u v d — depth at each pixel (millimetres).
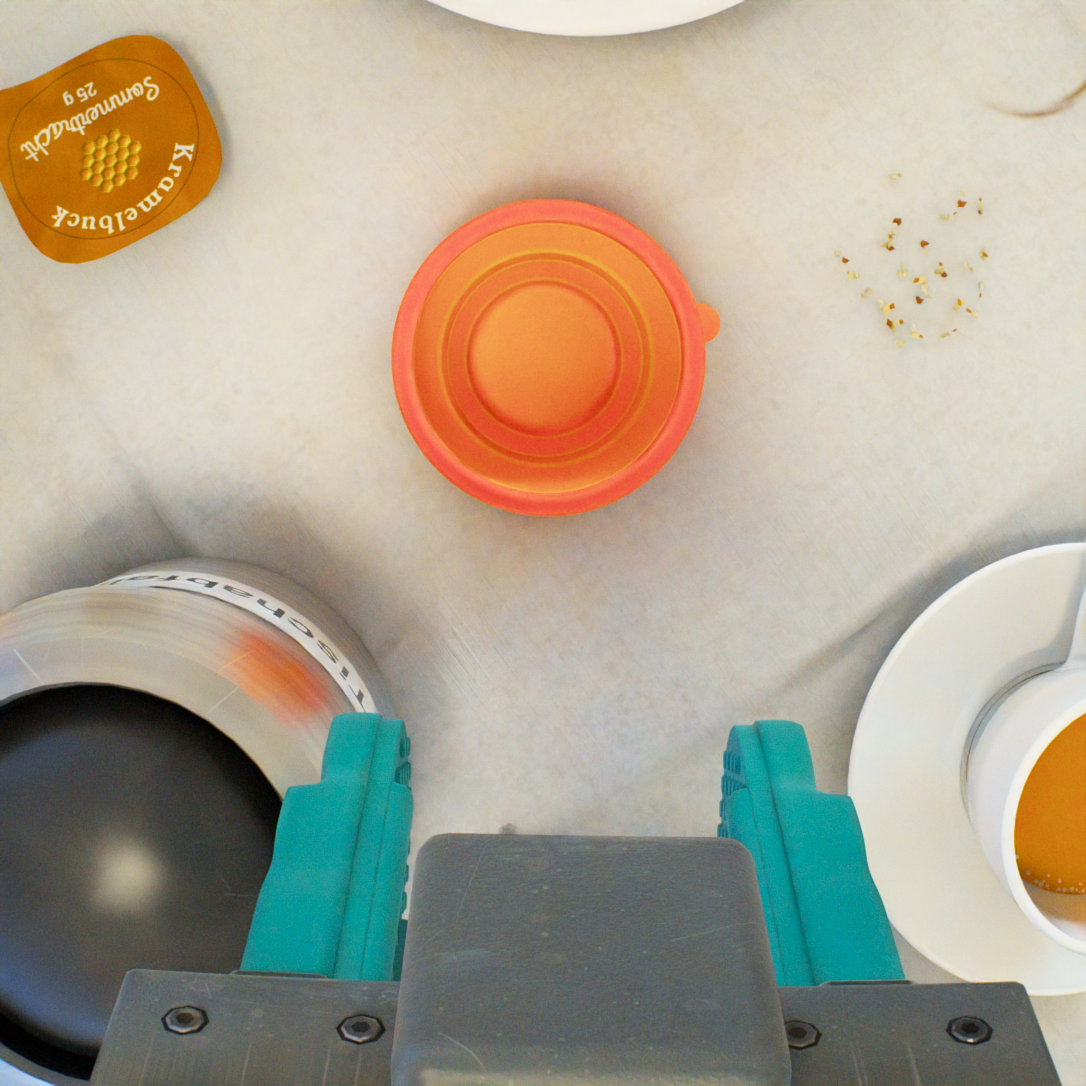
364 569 518
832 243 513
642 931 146
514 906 149
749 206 511
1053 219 515
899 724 512
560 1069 130
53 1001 371
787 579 522
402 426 514
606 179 509
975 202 513
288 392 512
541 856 156
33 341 508
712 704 524
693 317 437
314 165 506
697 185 510
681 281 437
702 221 511
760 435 518
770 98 508
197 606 392
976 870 522
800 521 520
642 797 527
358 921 201
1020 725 468
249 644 385
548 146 508
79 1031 376
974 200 513
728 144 509
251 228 507
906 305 516
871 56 508
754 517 520
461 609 520
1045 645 516
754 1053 131
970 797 494
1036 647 516
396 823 223
